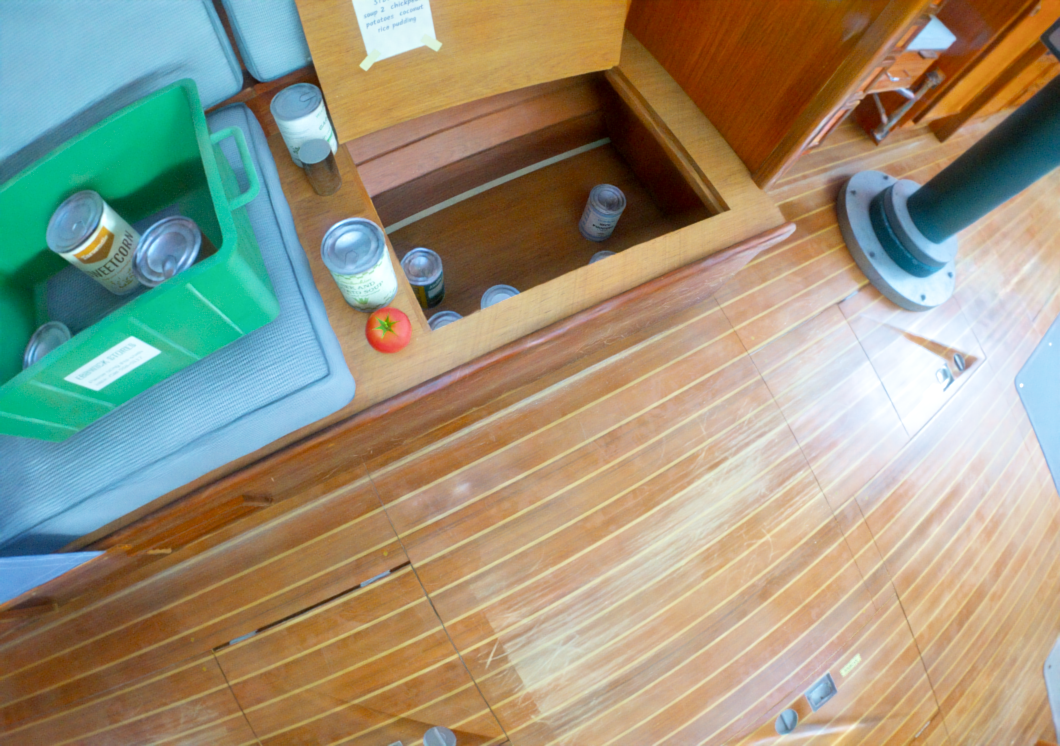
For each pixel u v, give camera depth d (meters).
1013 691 0.864
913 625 0.894
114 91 0.426
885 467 0.997
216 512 0.614
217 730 0.675
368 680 0.751
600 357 0.978
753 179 0.761
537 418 0.927
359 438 0.674
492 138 0.976
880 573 0.921
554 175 1.045
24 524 0.369
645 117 0.797
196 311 0.372
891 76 0.955
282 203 0.553
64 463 0.393
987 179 0.810
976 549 0.971
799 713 0.814
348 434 0.564
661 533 0.893
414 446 0.882
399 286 0.625
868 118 1.310
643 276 0.676
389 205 0.937
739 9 0.603
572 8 0.657
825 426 1.004
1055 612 0.949
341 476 0.849
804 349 1.052
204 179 0.494
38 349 0.367
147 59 0.425
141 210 0.468
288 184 0.649
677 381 0.985
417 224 0.967
